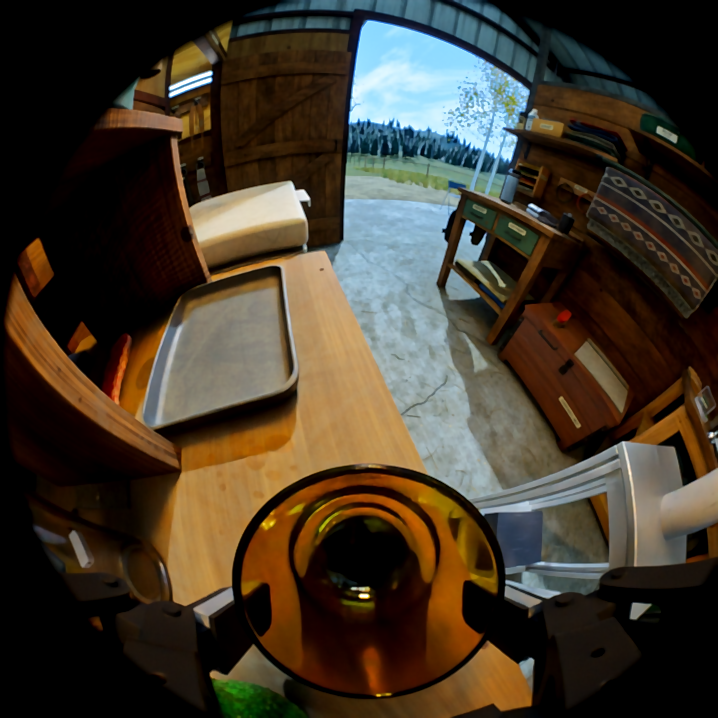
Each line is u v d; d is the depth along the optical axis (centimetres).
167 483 10.0
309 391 16.5
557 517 75.9
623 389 74.4
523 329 110.5
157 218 11.9
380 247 218.6
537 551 48.6
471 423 105.4
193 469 11.3
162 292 18.7
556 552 64.6
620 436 86.8
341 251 203.9
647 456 18.7
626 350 83.1
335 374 17.7
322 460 13.5
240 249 28.4
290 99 72.9
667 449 19.4
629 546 11.5
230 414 13.4
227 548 8.8
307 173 138.4
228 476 11.7
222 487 11.1
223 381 15.5
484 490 85.3
